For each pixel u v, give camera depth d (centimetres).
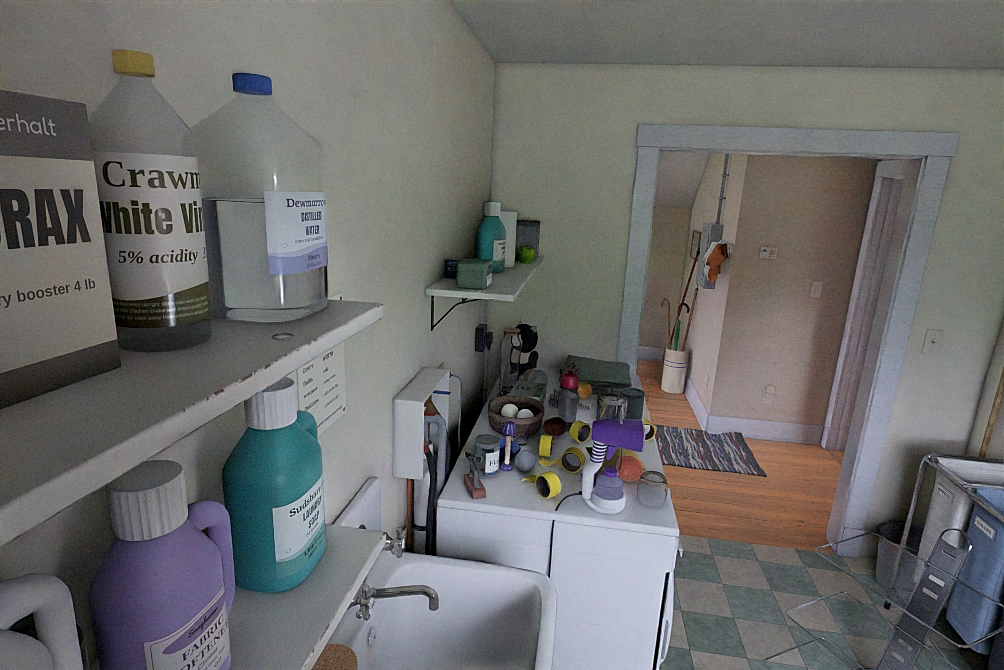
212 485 80.2
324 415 113.9
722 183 448.1
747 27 195.9
